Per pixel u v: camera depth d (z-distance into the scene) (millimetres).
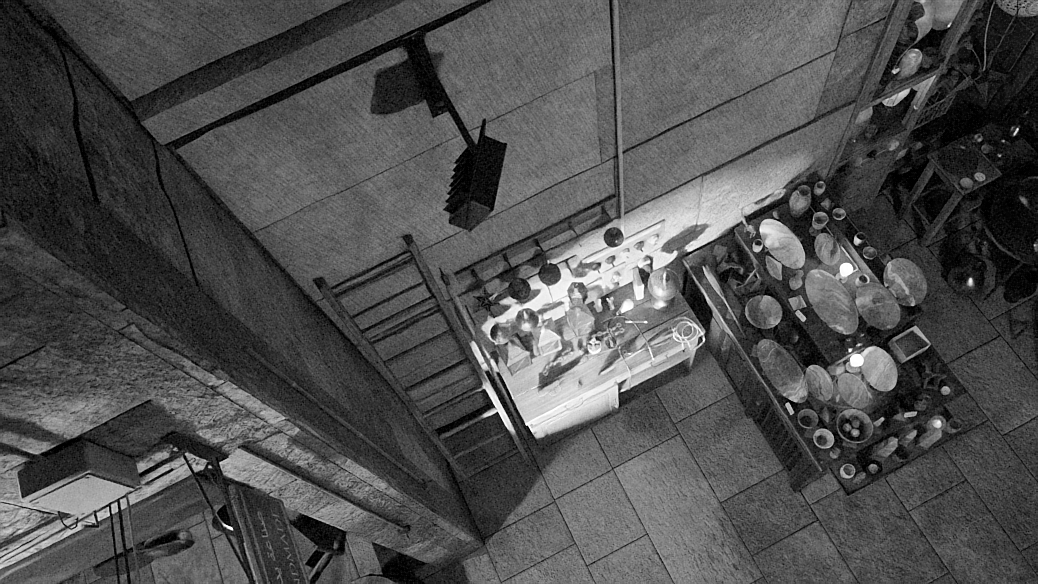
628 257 4074
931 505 4571
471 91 2580
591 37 2626
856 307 4122
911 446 4130
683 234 4274
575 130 3032
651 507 4761
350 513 3016
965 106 4943
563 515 4808
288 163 2484
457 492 4772
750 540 4614
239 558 1911
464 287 3677
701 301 4660
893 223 5341
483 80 2561
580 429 4873
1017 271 5093
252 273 2442
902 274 3971
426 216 3057
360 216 2874
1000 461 4624
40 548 2062
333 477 2600
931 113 4832
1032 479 4561
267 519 2173
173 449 1940
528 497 4877
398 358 3586
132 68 1949
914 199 5099
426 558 4322
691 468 4828
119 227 1561
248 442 2088
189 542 2704
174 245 1855
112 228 1524
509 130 2843
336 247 2958
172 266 1754
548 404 4242
